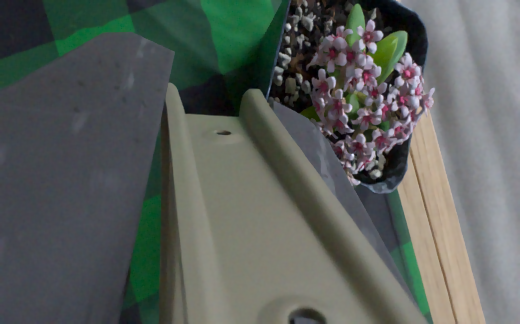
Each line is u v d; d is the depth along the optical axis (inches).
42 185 2.36
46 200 2.31
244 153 3.41
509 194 53.09
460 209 51.15
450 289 9.14
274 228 2.32
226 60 7.80
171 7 7.56
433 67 50.44
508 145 53.16
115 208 2.48
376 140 5.79
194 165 2.77
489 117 52.47
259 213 2.47
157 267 7.42
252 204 2.57
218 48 7.77
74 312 1.99
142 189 2.67
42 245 2.13
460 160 51.25
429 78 50.28
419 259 8.88
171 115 3.49
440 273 9.01
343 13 6.26
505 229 52.85
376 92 5.68
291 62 6.00
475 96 51.96
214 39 7.75
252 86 7.44
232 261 1.98
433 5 50.57
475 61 52.04
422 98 5.90
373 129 5.84
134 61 3.52
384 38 6.14
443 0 50.95
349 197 3.75
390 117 5.80
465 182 51.40
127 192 2.60
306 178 2.72
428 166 9.04
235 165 3.14
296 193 2.71
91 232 2.31
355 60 5.57
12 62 6.90
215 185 2.76
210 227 2.25
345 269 2.00
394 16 6.48
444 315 9.02
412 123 5.86
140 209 2.56
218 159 3.21
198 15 7.68
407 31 6.50
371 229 3.60
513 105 53.46
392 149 6.40
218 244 2.11
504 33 53.26
